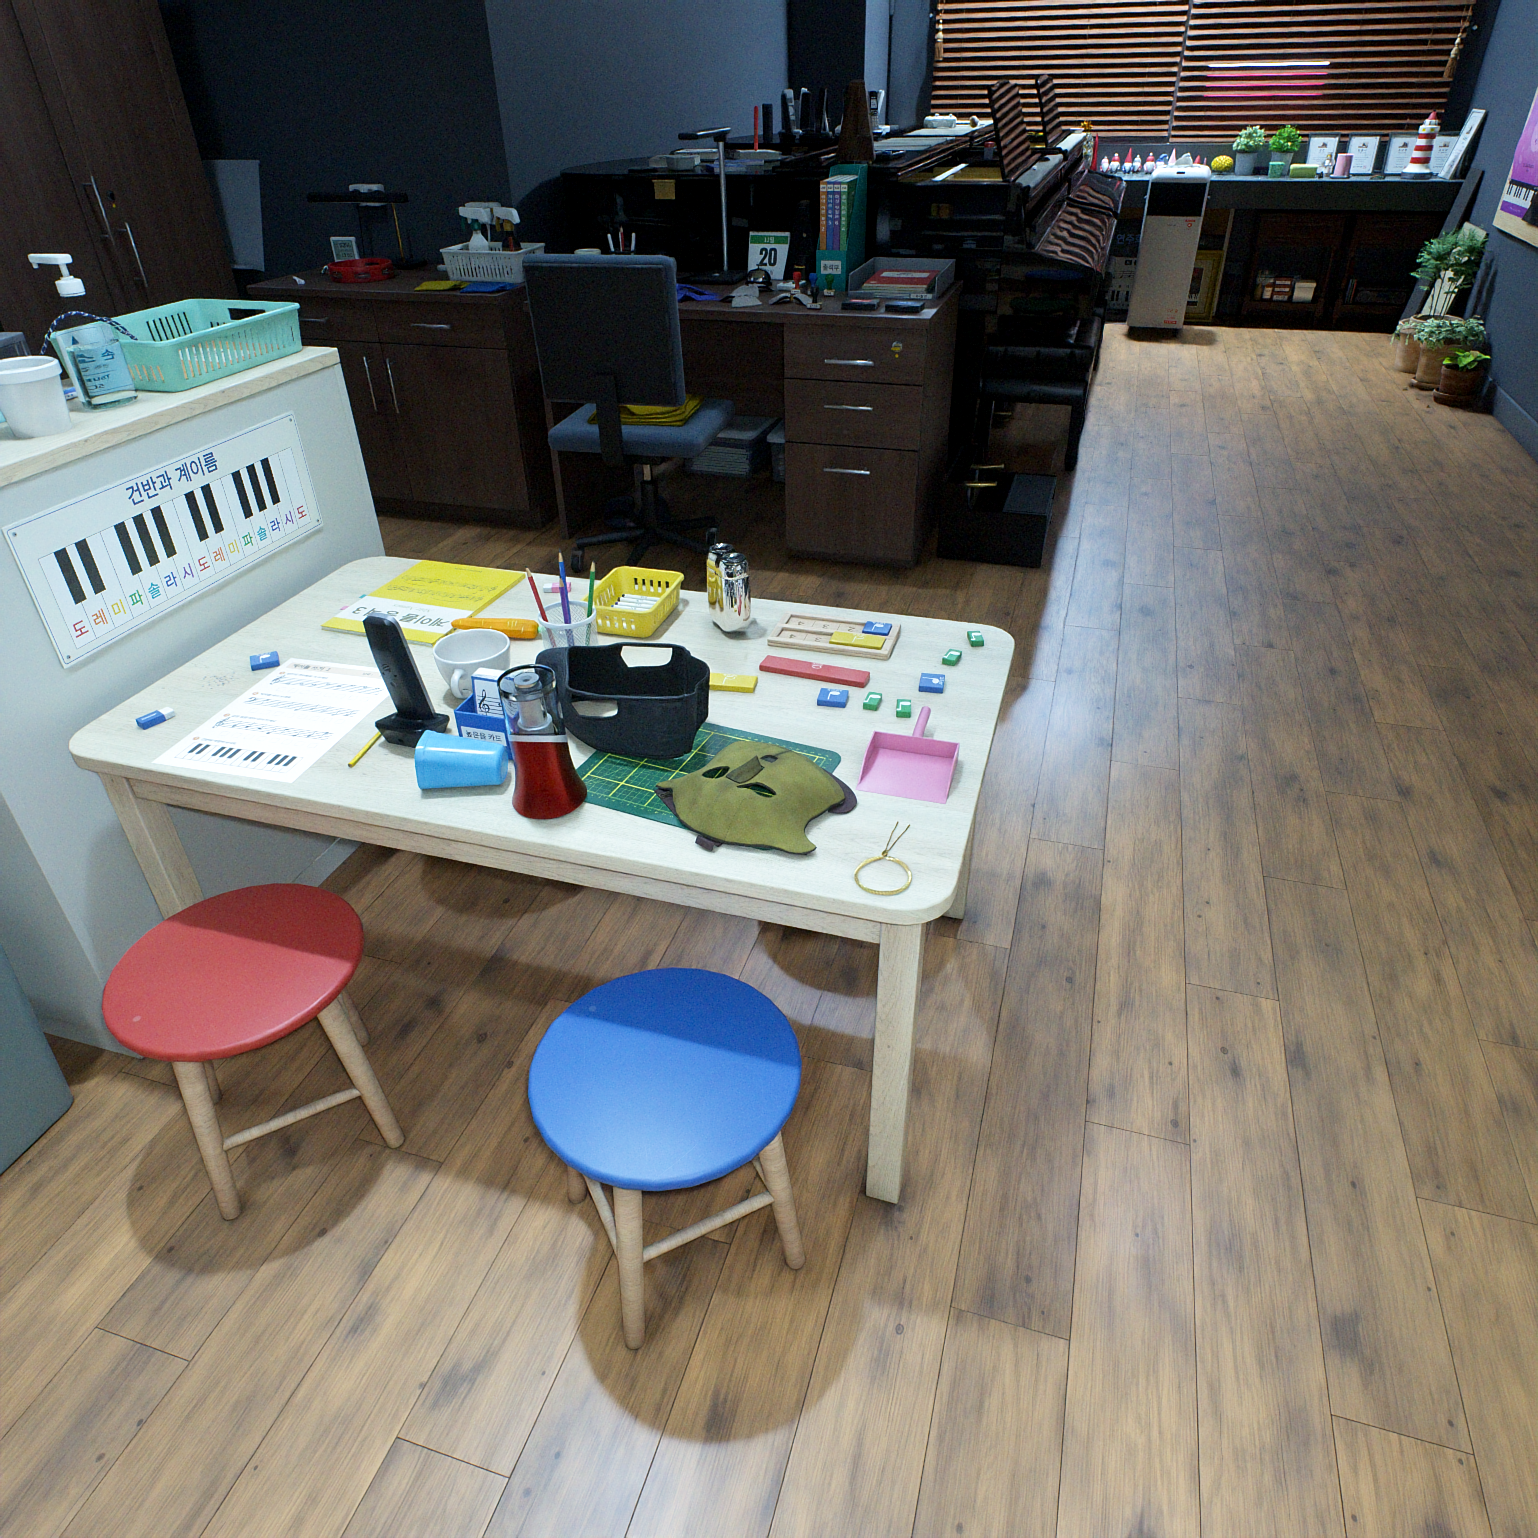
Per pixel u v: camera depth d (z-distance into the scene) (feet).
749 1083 3.917
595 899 6.452
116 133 9.674
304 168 11.823
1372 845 6.746
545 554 11.098
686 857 3.842
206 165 11.297
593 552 11.119
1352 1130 4.961
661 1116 3.801
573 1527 3.668
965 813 4.035
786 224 10.978
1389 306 18.969
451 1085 5.284
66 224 9.354
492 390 10.767
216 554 5.406
